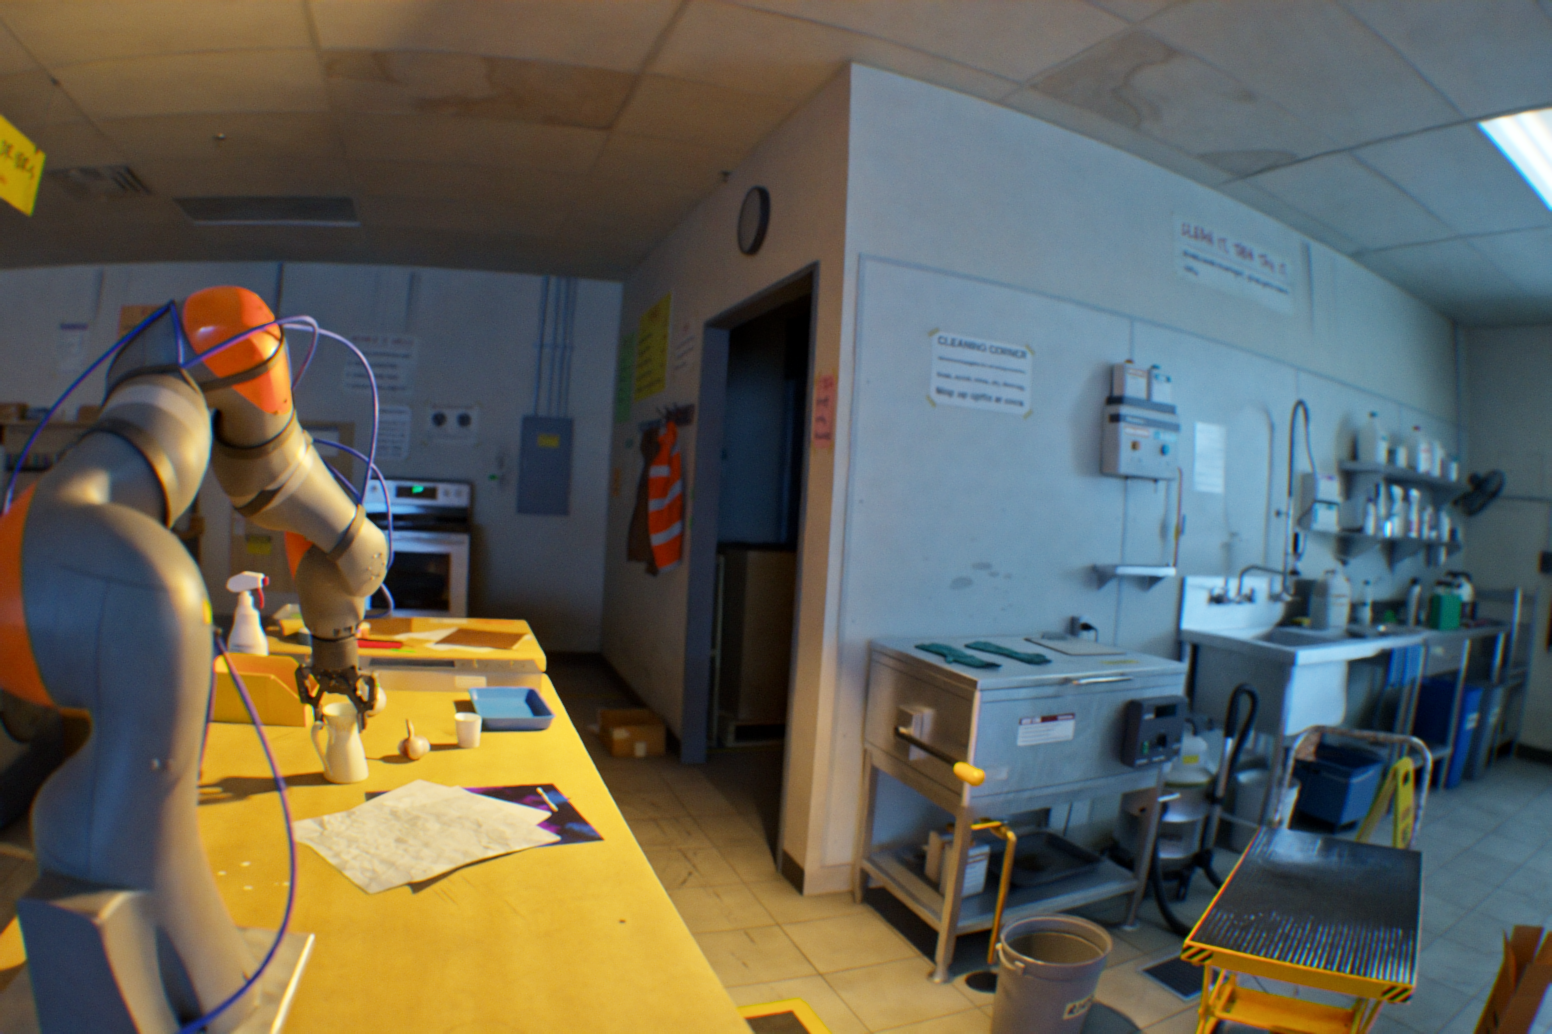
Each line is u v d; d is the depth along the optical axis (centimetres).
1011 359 294.2
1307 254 358.1
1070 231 301.7
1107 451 306.8
